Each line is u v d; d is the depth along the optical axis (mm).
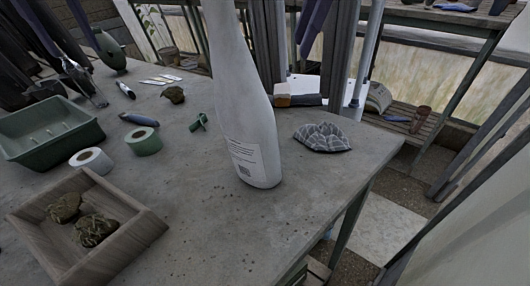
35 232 194
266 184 227
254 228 210
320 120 315
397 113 1364
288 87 315
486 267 235
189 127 303
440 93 1345
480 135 857
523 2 824
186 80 434
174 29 2314
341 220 1195
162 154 287
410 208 1230
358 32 1350
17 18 391
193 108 358
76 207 198
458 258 324
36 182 273
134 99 398
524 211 230
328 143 260
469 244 317
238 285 180
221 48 123
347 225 493
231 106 154
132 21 2085
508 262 203
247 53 130
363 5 822
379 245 1104
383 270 989
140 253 201
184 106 365
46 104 346
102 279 179
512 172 328
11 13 384
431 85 1342
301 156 268
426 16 739
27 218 204
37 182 273
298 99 338
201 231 211
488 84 1162
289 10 1010
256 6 436
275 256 193
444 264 365
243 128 165
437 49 1181
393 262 917
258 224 212
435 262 417
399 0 866
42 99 366
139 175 265
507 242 225
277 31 470
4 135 324
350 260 1066
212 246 201
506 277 193
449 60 1189
